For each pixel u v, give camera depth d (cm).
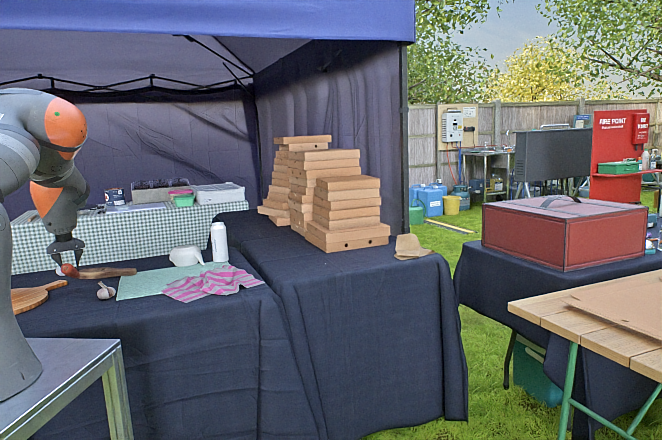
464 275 210.1
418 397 191.2
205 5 174.6
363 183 218.0
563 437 144.9
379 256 196.9
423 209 667.0
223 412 153.3
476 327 288.8
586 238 165.6
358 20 198.1
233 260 201.6
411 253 191.7
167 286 168.3
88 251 347.9
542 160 496.4
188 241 377.1
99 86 433.0
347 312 176.8
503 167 716.6
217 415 152.9
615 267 166.9
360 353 181.2
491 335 274.6
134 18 168.9
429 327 190.6
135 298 158.2
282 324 156.6
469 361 246.4
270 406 152.7
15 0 153.3
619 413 172.7
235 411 154.0
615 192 441.5
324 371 175.0
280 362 154.3
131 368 142.2
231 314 152.0
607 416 168.7
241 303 153.0
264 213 291.5
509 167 707.6
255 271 184.4
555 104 804.5
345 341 177.7
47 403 92.6
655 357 99.2
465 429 192.3
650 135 907.6
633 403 175.3
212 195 383.1
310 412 158.8
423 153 726.6
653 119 904.2
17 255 330.1
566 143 505.1
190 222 375.2
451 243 500.8
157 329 143.9
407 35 208.8
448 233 547.7
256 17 183.0
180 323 146.3
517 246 184.1
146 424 145.3
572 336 113.6
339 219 213.9
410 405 191.0
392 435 191.0
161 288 166.3
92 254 349.0
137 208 369.7
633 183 448.6
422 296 189.0
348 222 214.4
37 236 332.8
